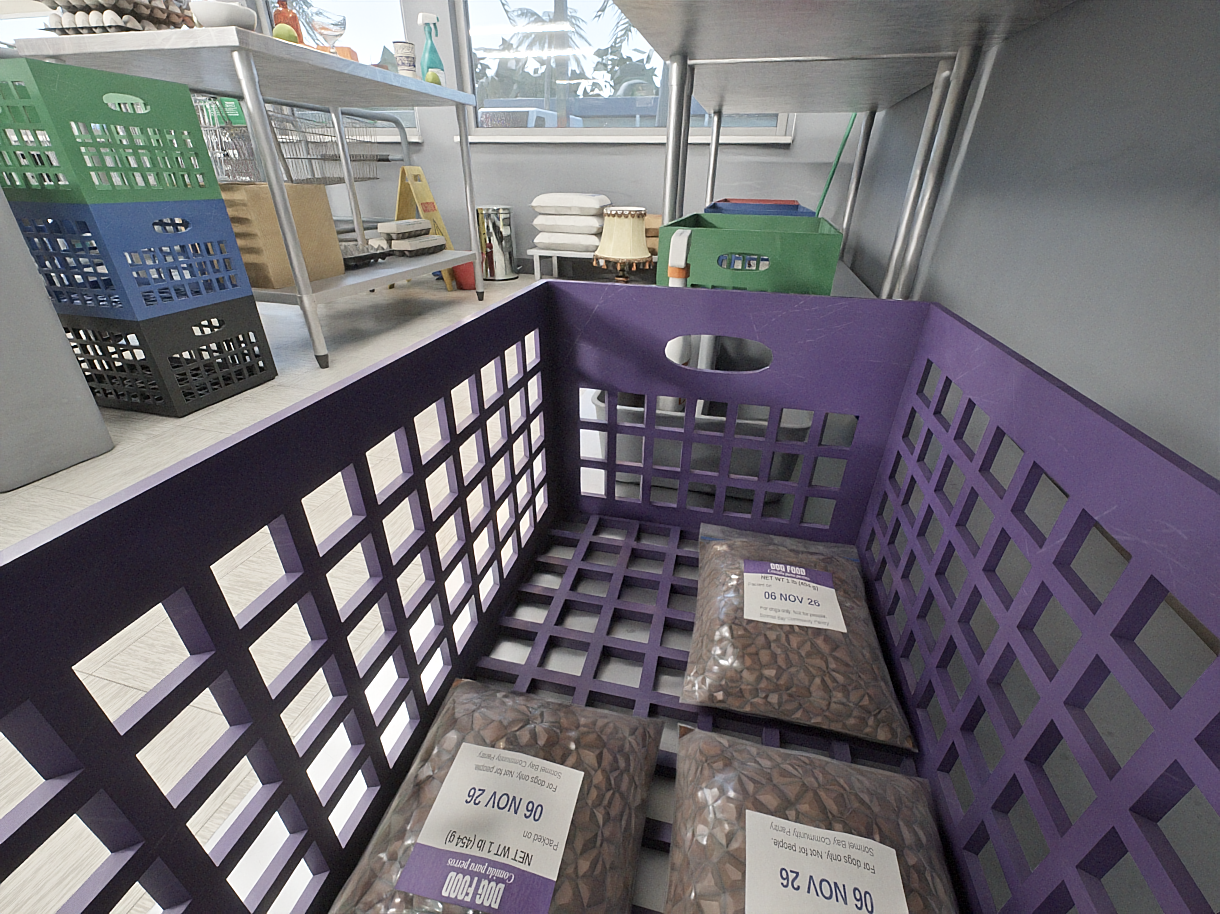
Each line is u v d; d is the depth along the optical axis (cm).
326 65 151.0
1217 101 57.1
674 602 46.9
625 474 64.1
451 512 33.5
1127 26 73.9
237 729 19.5
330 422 21.9
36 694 13.0
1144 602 18.2
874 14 93.1
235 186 153.0
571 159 301.8
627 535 53.7
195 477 16.4
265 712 20.4
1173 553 17.0
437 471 113.6
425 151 321.0
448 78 298.5
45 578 12.9
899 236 145.9
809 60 130.5
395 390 26.1
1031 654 23.4
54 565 13.1
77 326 128.0
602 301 45.7
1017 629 24.6
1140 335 63.4
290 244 152.0
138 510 14.9
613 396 49.8
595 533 55.4
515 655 41.5
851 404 45.1
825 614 37.6
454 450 32.9
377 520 25.9
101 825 15.4
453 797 26.3
